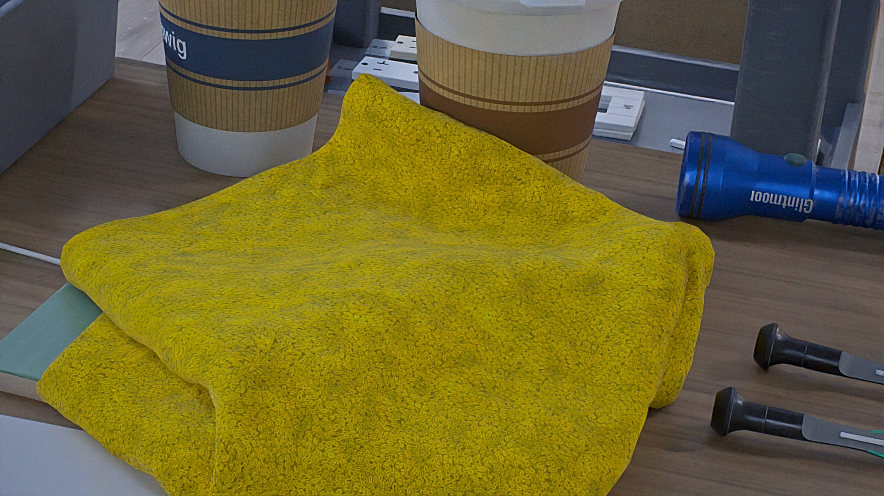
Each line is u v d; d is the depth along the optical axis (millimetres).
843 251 823
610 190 860
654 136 1525
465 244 743
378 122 774
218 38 813
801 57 926
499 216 759
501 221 757
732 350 746
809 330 763
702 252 764
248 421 599
